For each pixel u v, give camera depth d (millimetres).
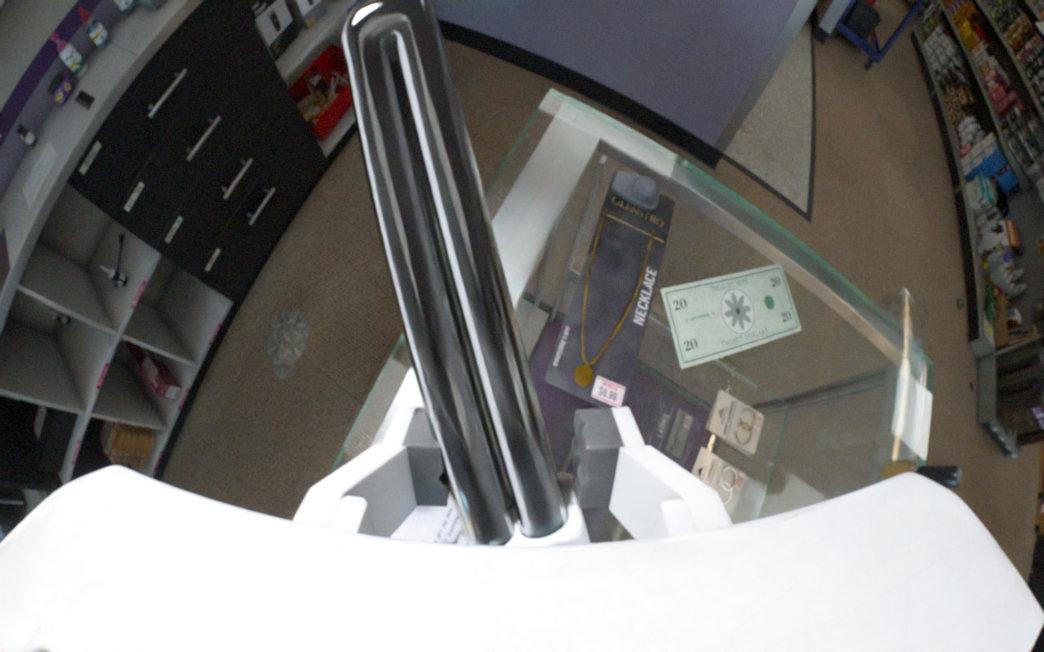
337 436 1155
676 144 1503
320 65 1406
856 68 1875
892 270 1388
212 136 818
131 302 750
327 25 1038
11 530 386
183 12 550
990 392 1081
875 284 1360
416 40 78
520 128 1513
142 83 550
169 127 680
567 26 1326
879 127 1701
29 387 469
